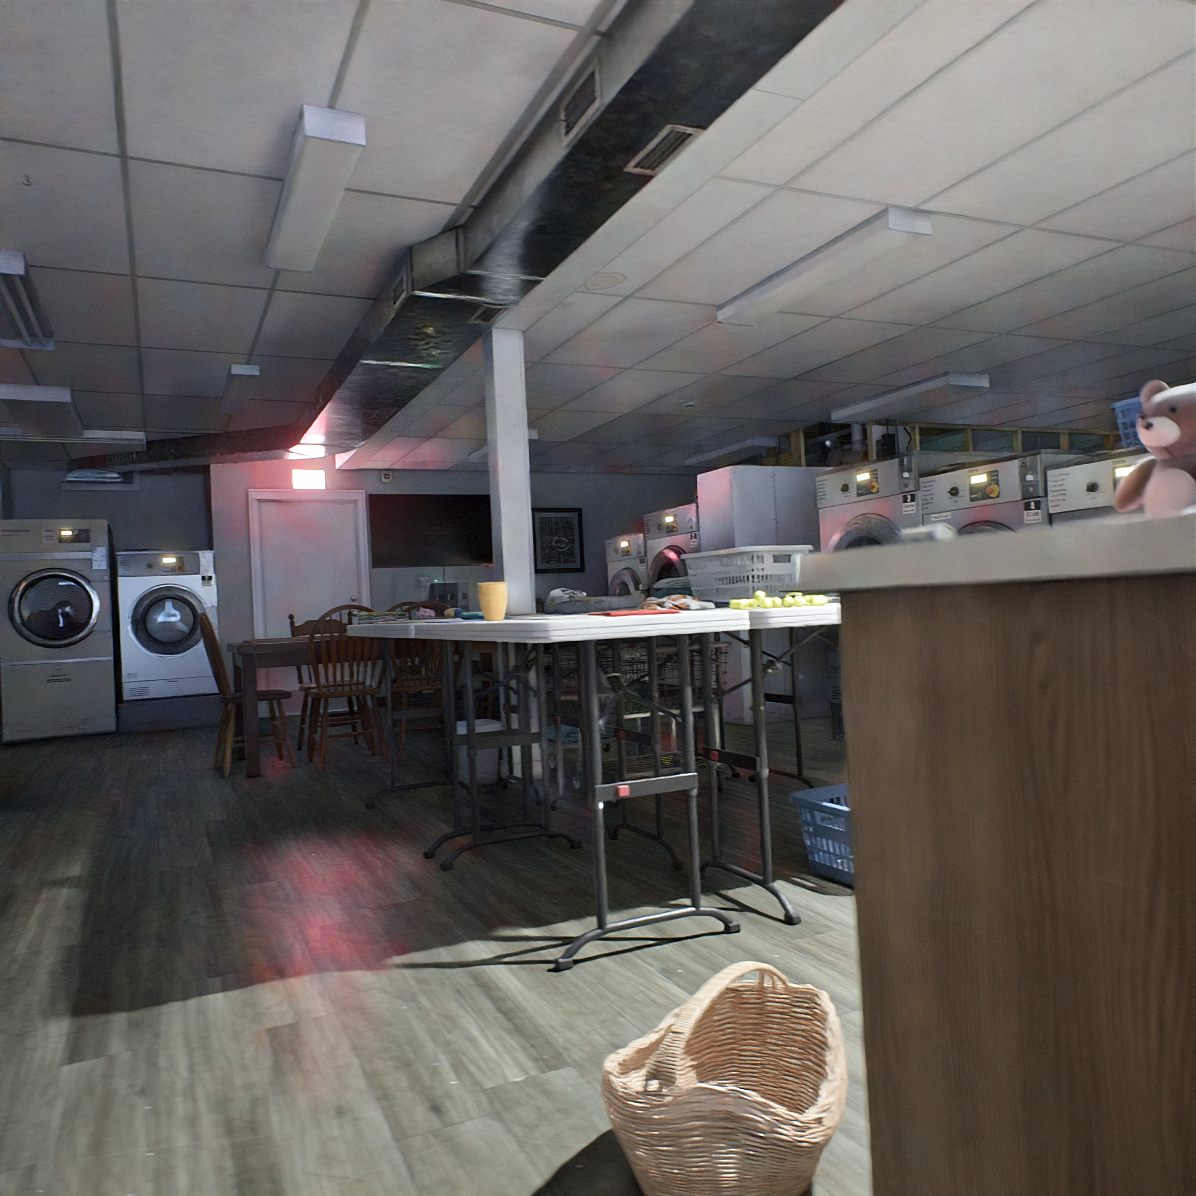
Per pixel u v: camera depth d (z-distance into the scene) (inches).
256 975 93.63
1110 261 173.13
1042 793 29.51
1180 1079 25.97
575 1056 73.35
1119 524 25.25
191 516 371.21
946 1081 33.74
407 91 117.26
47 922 114.70
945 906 33.39
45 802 196.12
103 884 130.33
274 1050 77.14
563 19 104.91
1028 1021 30.40
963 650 32.13
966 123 118.83
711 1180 51.55
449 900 114.54
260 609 348.23
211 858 141.44
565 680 205.17
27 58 108.05
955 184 136.44
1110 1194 28.08
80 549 315.77
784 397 274.03
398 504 367.44
